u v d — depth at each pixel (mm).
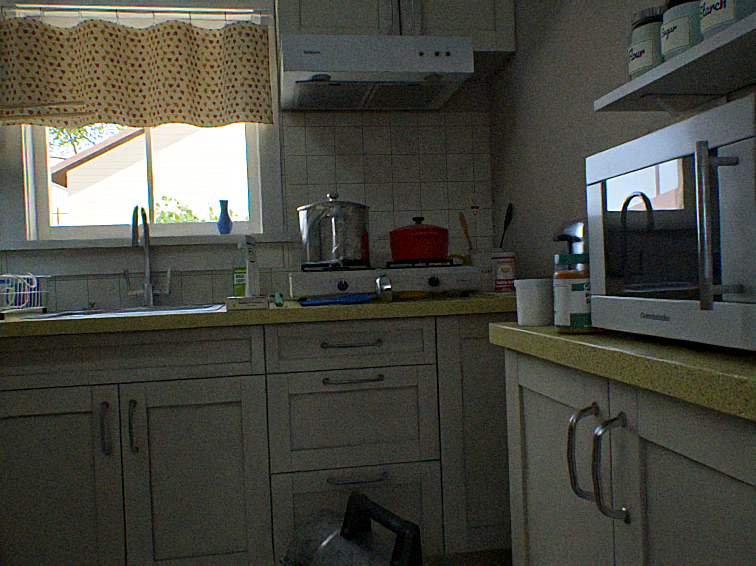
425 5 2196
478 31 2217
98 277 2331
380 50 2017
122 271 2334
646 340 895
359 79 2087
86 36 2260
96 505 1798
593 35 1719
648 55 1238
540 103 2070
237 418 1856
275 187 2414
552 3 1954
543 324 1180
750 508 644
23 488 1769
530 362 1168
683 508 752
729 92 1216
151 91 2343
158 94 2311
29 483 1771
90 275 2327
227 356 1850
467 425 1961
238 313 1807
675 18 1140
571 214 1889
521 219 2268
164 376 1816
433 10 2201
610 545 909
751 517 644
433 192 2519
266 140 2407
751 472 630
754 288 642
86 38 2260
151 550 1814
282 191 2430
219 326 1847
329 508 1898
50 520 1780
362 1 2163
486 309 1917
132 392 1803
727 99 1230
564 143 1914
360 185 2475
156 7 2344
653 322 816
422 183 2512
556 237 1161
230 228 2407
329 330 1886
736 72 1088
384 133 2488
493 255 2173
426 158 2514
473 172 2543
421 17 2194
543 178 2071
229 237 2360
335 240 2082
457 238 2536
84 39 2269
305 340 1884
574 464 923
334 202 2099
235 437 1855
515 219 2324
